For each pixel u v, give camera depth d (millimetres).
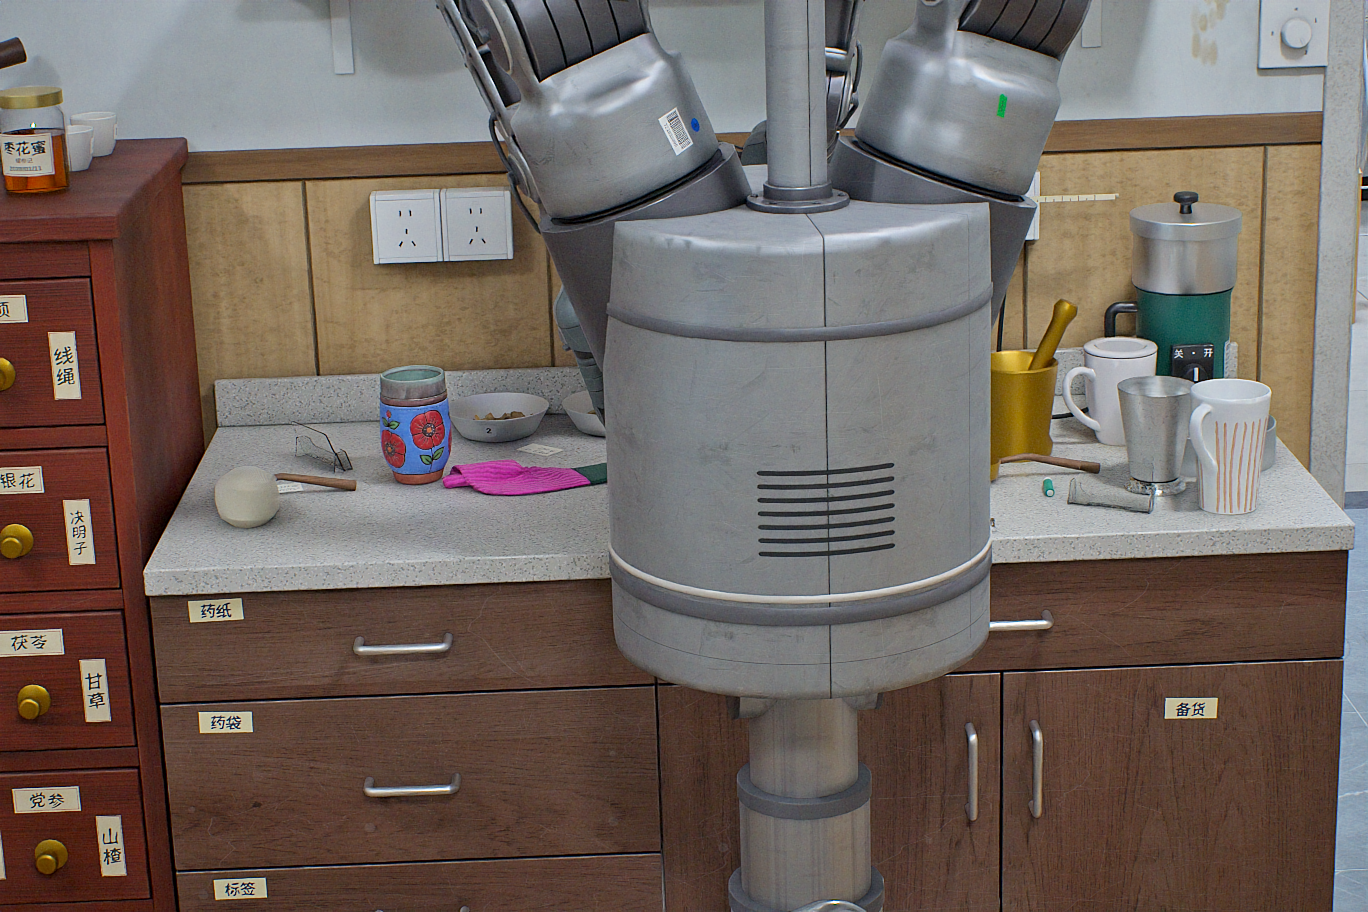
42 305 2795
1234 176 3257
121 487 2858
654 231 2182
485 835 2888
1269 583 2825
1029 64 2264
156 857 2986
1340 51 3209
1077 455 3065
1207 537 2792
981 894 2924
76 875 2988
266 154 3217
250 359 3294
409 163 3224
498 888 2907
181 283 3196
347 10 3170
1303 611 2835
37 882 2989
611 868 2903
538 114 2230
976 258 2229
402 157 3222
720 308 2162
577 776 2870
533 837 2890
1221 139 3241
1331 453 3359
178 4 3168
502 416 3242
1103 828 2904
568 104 2213
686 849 2899
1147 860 2916
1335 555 2817
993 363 3092
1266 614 2835
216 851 2886
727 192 2258
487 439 3188
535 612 2814
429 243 3227
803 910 1603
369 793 2833
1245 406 2785
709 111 3221
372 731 2849
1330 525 2792
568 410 3201
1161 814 2901
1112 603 2827
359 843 2887
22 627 2900
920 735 2866
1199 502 2859
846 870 2430
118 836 2974
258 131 3215
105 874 2988
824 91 2232
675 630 2276
